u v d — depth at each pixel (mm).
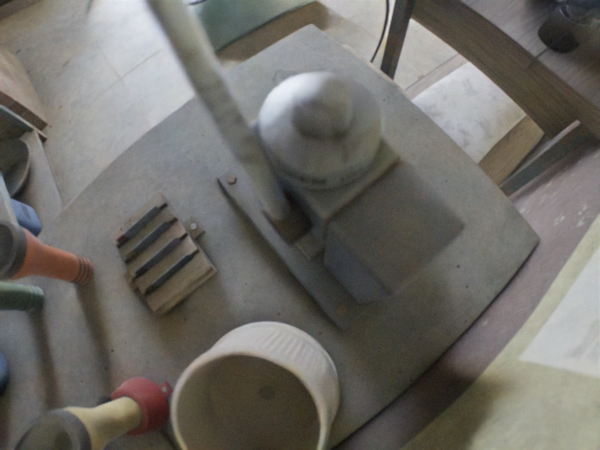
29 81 1656
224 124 156
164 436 352
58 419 212
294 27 1603
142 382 365
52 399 375
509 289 379
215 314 402
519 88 644
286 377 349
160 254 395
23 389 380
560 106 576
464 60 1261
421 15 735
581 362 164
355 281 282
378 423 341
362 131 201
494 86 1072
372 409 361
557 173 615
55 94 1622
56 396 376
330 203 223
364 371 375
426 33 1561
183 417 248
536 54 473
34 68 1714
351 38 1560
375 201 221
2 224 272
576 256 277
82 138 1498
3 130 1374
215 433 297
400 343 381
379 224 217
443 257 406
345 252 233
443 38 738
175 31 108
